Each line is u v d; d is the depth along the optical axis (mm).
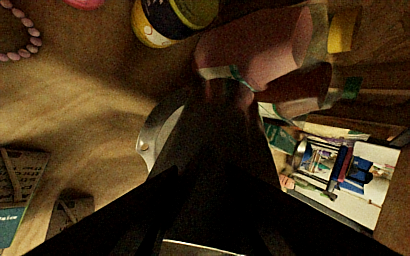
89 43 201
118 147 255
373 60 458
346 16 142
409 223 446
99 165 242
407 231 442
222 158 89
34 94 178
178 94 253
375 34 375
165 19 156
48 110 189
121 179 271
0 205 107
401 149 764
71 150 214
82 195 235
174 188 74
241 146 100
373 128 969
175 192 75
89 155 230
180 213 66
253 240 50
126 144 263
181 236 58
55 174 208
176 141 113
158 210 53
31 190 129
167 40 199
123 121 251
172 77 292
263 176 90
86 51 201
